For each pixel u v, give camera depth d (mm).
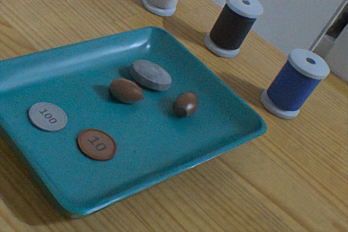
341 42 2109
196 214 311
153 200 311
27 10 414
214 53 437
